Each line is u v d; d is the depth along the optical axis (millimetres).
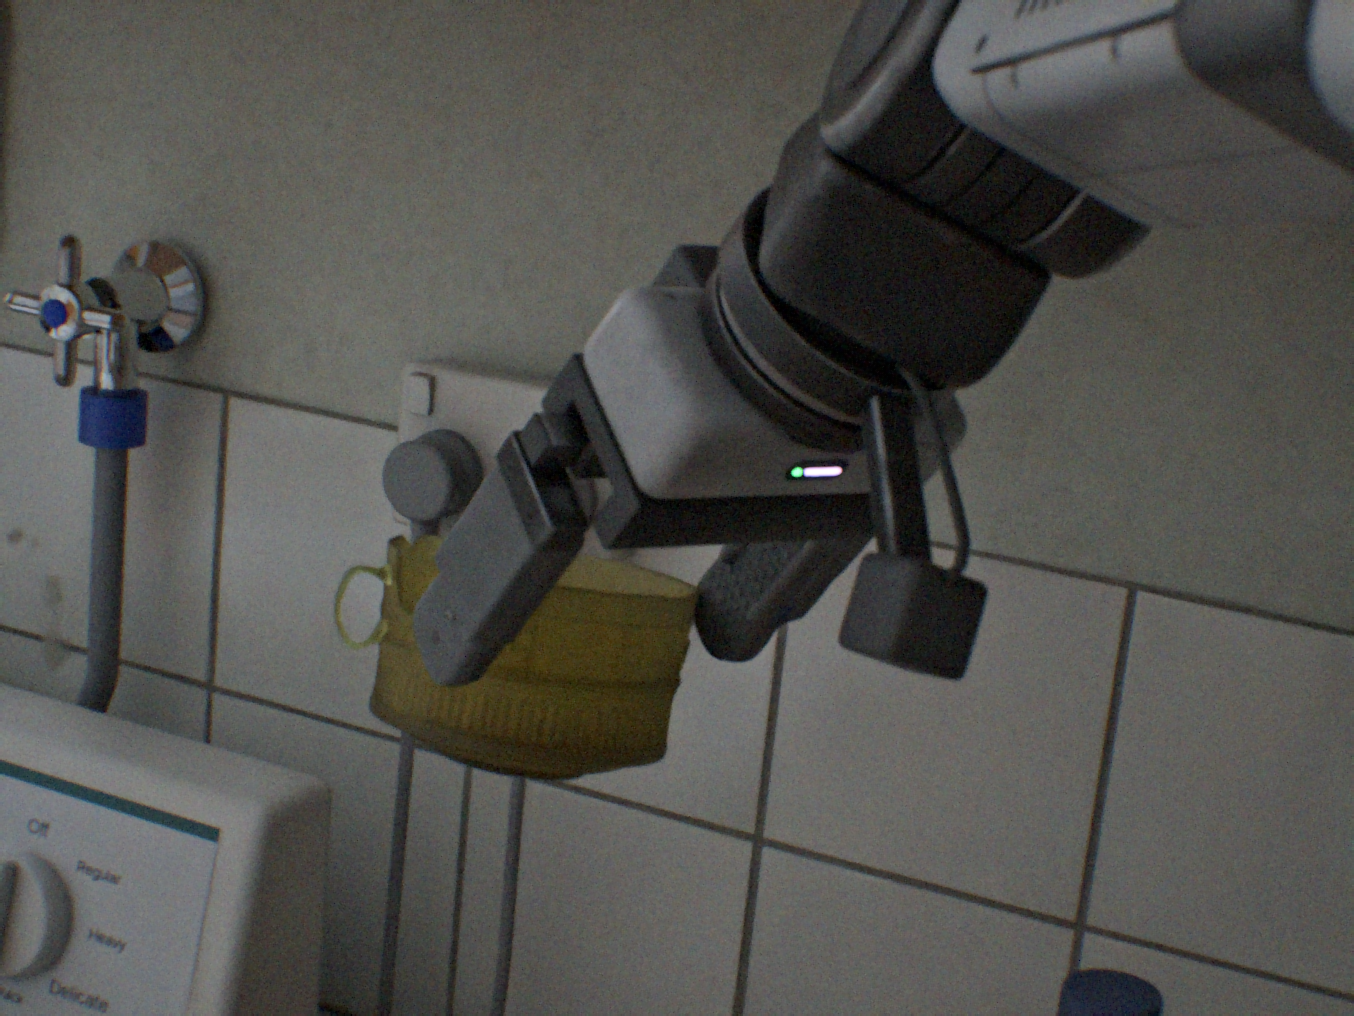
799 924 1070
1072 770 1000
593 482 1044
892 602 544
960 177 525
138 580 1200
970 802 1023
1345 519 936
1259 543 953
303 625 1160
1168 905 991
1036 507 992
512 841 1076
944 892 1038
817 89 1001
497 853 1134
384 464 1058
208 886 1021
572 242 1065
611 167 1050
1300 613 951
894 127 517
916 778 1032
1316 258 923
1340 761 949
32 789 1062
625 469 597
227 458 1163
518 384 1054
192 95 1141
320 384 1138
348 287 1121
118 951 1038
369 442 1124
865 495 635
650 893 1101
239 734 1190
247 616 1174
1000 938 1028
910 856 1040
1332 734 948
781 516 625
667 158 1037
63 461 1208
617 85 1042
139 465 1187
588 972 1124
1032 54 437
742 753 1067
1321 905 962
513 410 1056
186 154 1148
